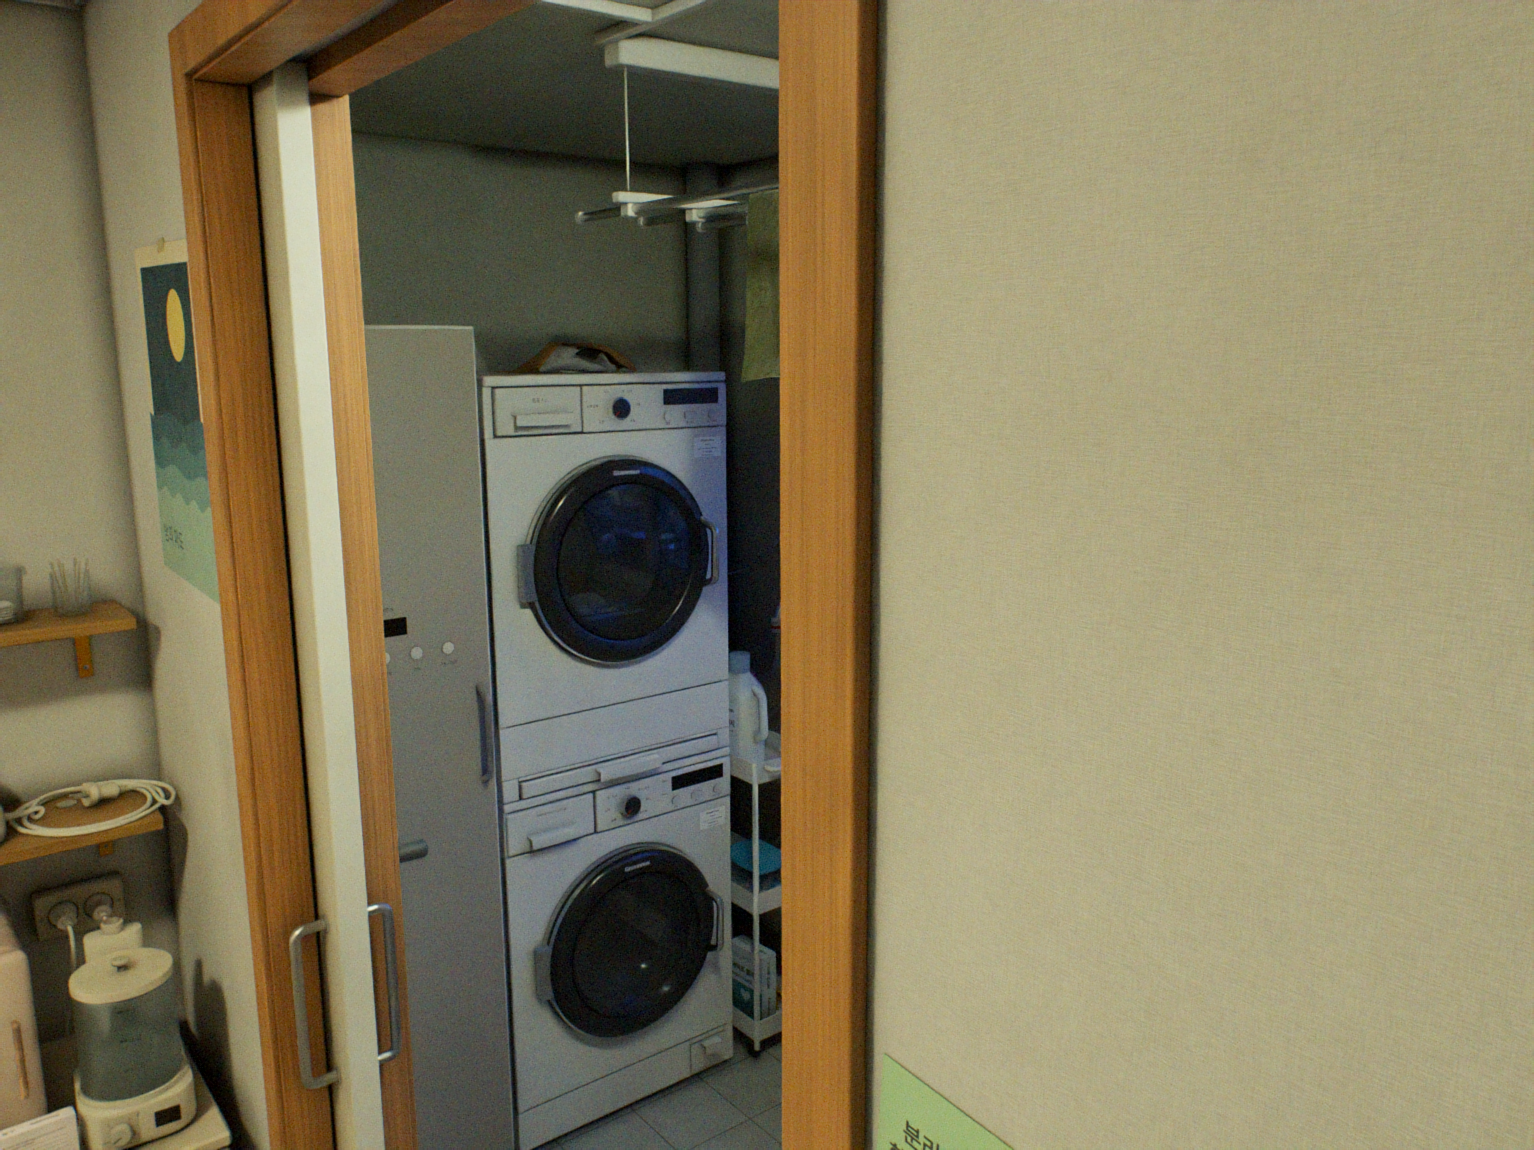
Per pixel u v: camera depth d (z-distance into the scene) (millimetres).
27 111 1610
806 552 517
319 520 1298
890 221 469
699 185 3220
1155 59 370
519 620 2478
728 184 3282
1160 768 400
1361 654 341
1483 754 319
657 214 3275
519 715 2509
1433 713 328
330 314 1342
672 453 2656
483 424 2374
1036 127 409
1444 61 306
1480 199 304
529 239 3051
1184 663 388
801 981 557
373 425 2200
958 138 436
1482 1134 331
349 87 1268
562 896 2650
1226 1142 397
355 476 1385
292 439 1296
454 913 2447
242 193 1268
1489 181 301
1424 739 330
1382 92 319
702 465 2712
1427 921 336
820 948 542
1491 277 304
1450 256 311
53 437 1683
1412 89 313
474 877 2464
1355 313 332
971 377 445
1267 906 374
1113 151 386
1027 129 412
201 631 1499
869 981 534
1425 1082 341
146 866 1840
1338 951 358
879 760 511
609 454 2556
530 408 2421
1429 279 315
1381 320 326
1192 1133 407
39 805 1701
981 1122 488
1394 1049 348
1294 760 361
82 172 1659
